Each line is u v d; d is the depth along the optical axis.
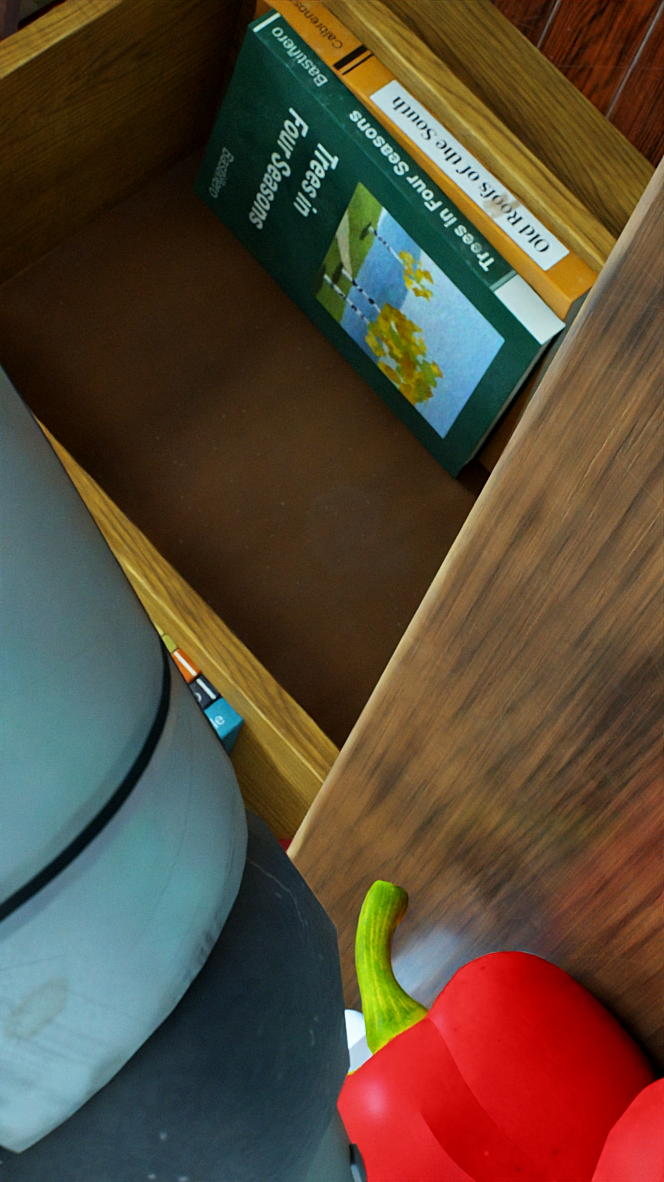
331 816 0.616
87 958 0.093
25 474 0.091
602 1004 0.561
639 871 0.508
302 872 0.655
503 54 1.738
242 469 1.875
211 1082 0.099
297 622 1.836
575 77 1.733
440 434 1.854
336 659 1.830
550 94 1.732
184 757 0.098
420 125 1.709
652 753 0.475
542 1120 0.530
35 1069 0.094
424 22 1.737
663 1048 0.550
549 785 0.516
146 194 1.952
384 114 1.708
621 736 0.480
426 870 0.591
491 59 1.735
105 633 0.093
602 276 0.396
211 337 1.914
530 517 0.457
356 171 1.725
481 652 0.503
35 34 1.651
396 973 0.647
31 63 1.648
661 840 0.493
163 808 0.096
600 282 0.397
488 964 0.549
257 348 1.917
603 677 0.471
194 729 0.100
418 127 1.708
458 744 0.537
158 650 0.099
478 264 1.691
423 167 1.707
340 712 1.815
